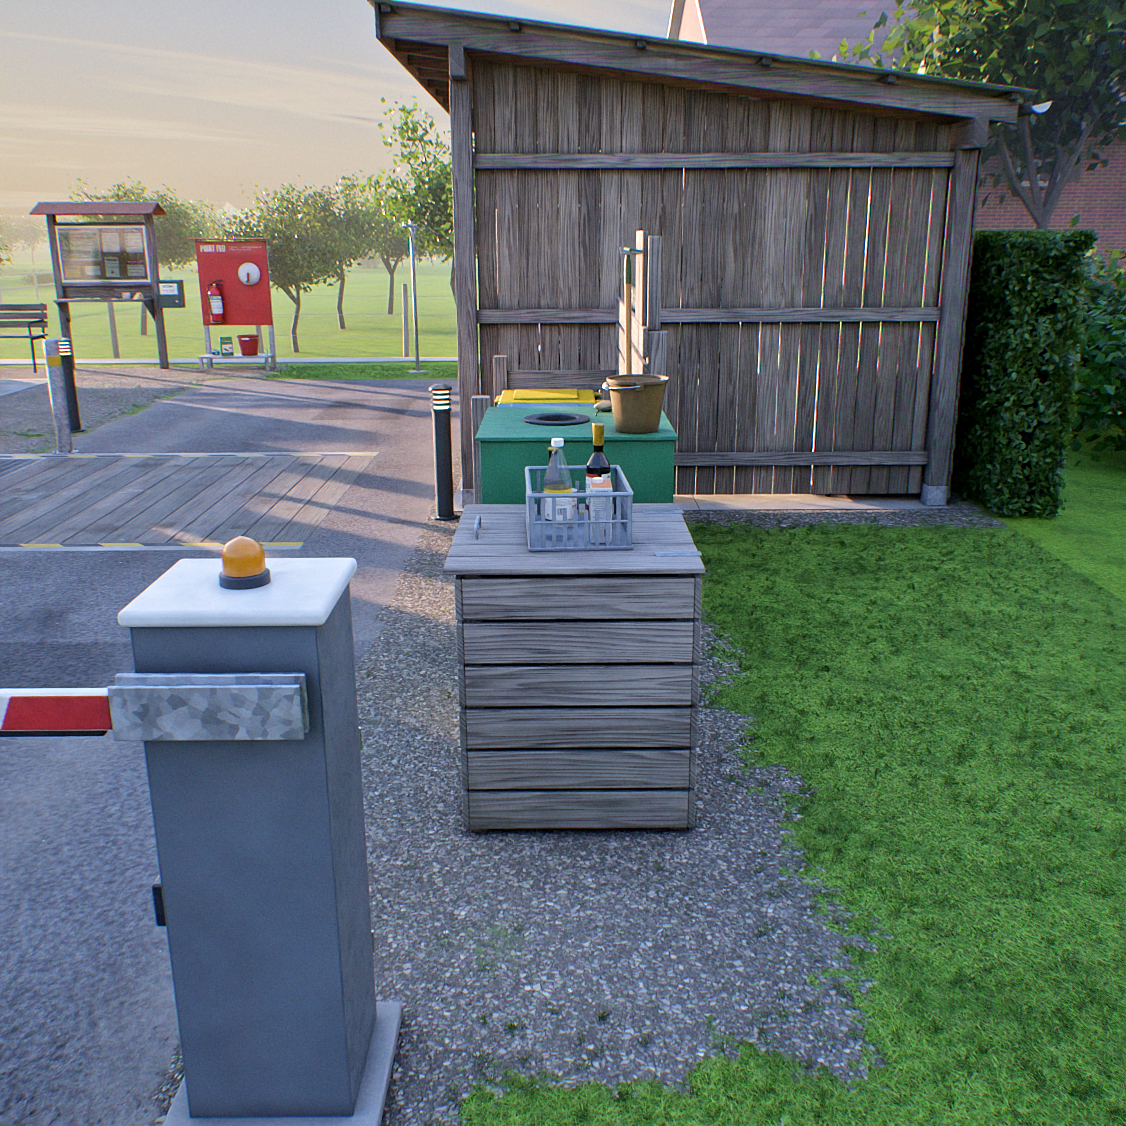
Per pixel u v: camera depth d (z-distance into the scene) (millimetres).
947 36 18697
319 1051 2166
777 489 7312
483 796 3278
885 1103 2291
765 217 6834
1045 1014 2549
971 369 7369
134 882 3084
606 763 3251
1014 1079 2354
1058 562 6008
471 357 6956
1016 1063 2399
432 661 4663
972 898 2992
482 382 7100
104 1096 2319
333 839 2038
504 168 6701
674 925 2882
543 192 6778
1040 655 4697
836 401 7153
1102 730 3992
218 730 1892
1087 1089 2326
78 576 5842
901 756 3802
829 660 4653
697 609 3119
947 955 2758
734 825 3365
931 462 7167
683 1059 2415
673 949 2786
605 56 6361
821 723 4059
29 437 9845
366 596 5500
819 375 7104
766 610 5235
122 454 9067
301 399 12018
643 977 2682
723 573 5842
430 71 7995
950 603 5357
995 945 2795
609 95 6626
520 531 3451
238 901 2070
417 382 13337
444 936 2841
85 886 3066
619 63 6372
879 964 2725
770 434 7209
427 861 3180
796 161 6696
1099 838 3284
